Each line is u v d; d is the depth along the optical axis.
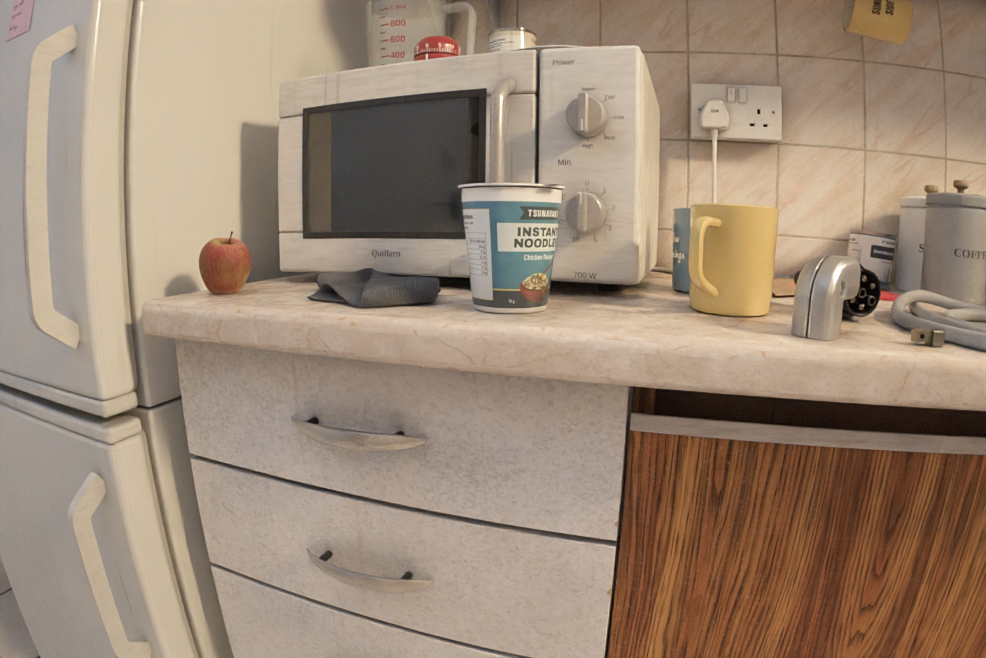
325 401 0.529
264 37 0.729
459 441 0.492
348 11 0.917
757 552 0.428
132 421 0.581
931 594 0.385
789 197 0.868
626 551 0.463
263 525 0.590
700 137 0.865
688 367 0.383
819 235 0.863
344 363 0.514
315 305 0.510
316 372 0.526
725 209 0.458
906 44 0.754
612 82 0.538
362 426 0.521
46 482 0.626
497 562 0.503
